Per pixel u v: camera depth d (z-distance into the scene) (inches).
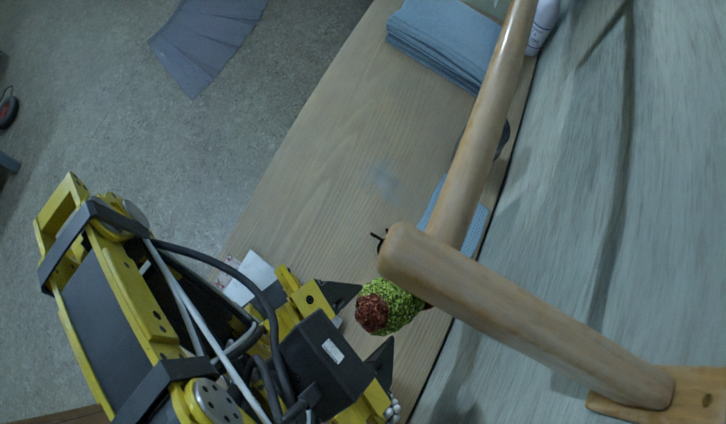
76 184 9.63
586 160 13.56
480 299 4.78
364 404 12.51
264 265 24.78
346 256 25.65
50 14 78.01
